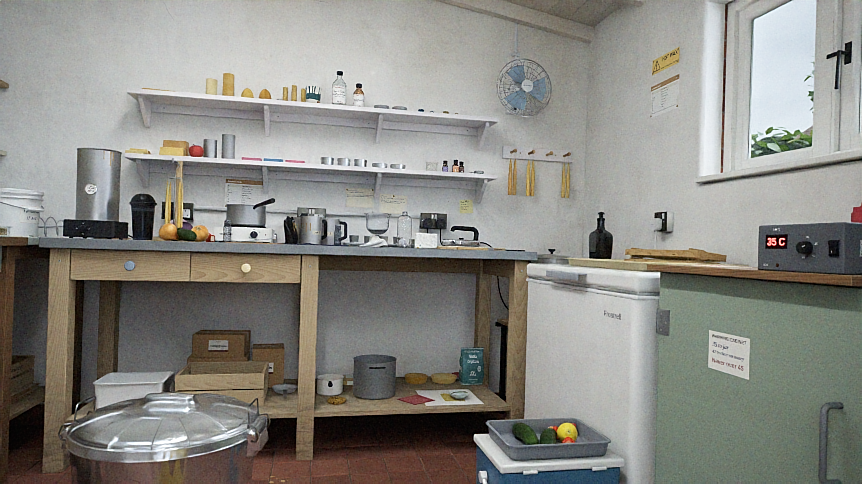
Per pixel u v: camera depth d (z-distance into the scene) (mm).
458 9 3153
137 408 1315
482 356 2958
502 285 3209
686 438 1449
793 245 1124
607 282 1770
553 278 2169
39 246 2141
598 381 1814
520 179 3231
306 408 2375
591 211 3218
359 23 3038
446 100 3140
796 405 1128
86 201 2288
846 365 1027
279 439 2620
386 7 3069
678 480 1476
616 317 1718
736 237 2118
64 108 2744
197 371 2651
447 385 2914
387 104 3072
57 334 2181
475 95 3175
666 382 1536
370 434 2726
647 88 2713
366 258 2985
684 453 1455
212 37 2885
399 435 2723
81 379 2763
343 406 2480
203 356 2703
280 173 2933
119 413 1289
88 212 2288
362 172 2896
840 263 1023
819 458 1028
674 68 2515
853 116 1824
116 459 1145
